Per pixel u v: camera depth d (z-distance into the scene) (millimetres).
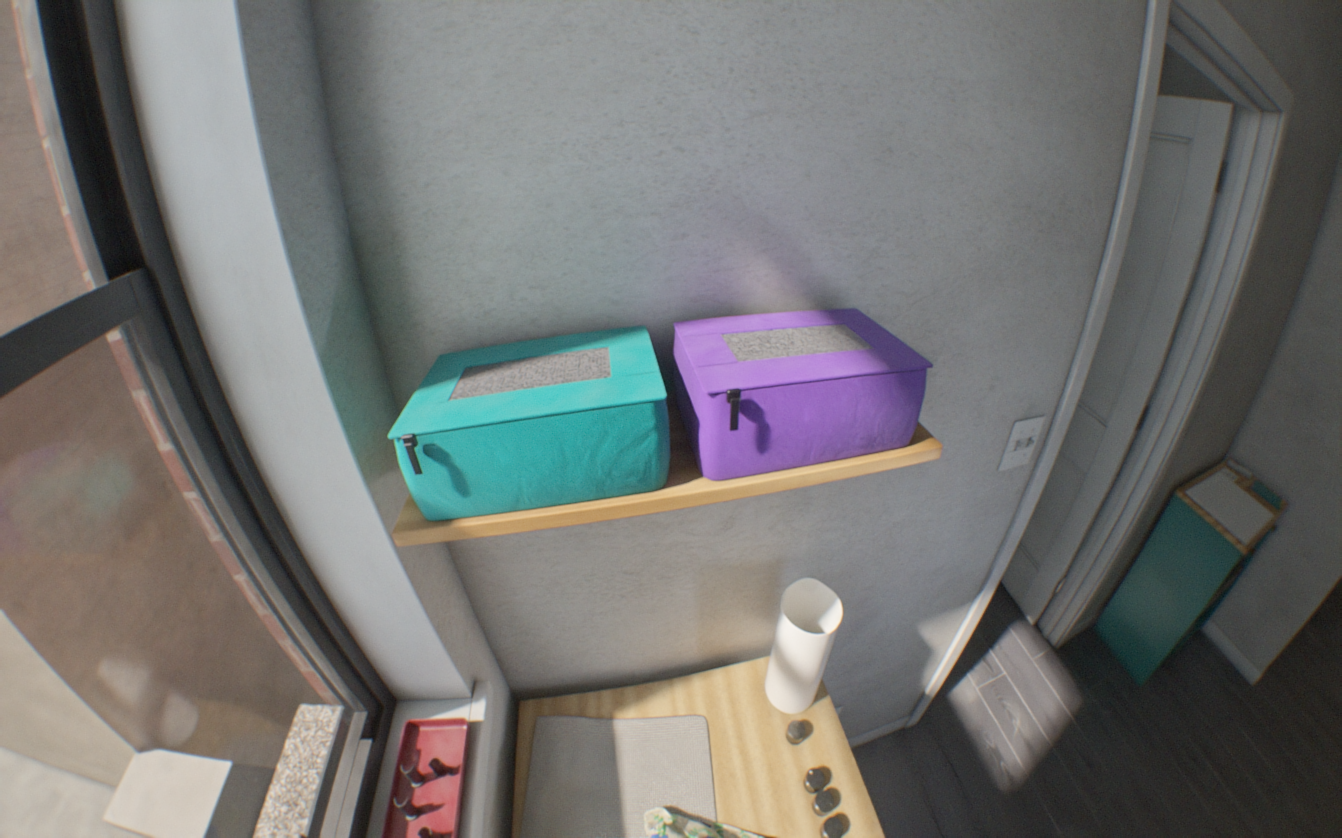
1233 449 1259
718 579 805
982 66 450
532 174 448
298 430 395
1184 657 1321
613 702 853
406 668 600
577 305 528
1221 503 1051
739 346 476
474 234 464
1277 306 880
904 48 434
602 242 498
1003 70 454
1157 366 1037
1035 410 775
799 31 416
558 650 828
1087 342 698
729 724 806
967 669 1584
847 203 522
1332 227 682
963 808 1164
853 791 675
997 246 583
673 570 771
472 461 381
